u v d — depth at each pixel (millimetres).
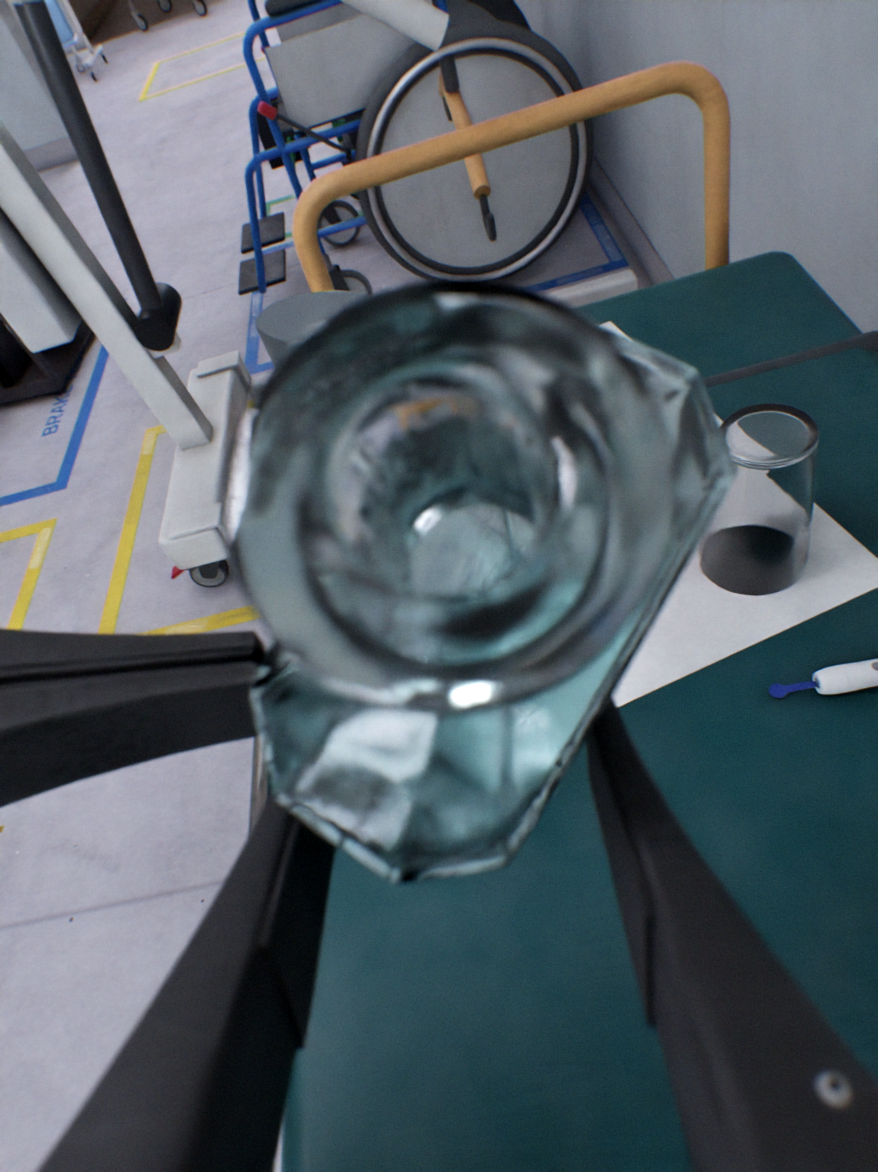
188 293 2515
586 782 481
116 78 4692
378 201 1865
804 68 951
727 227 815
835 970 387
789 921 405
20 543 1857
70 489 1952
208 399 1700
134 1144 68
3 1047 1089
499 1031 406
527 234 1985
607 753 109
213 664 128
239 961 84
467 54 1660
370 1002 431
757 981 74
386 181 764
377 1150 387
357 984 439
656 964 86
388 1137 389
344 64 1690
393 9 1065
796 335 700
